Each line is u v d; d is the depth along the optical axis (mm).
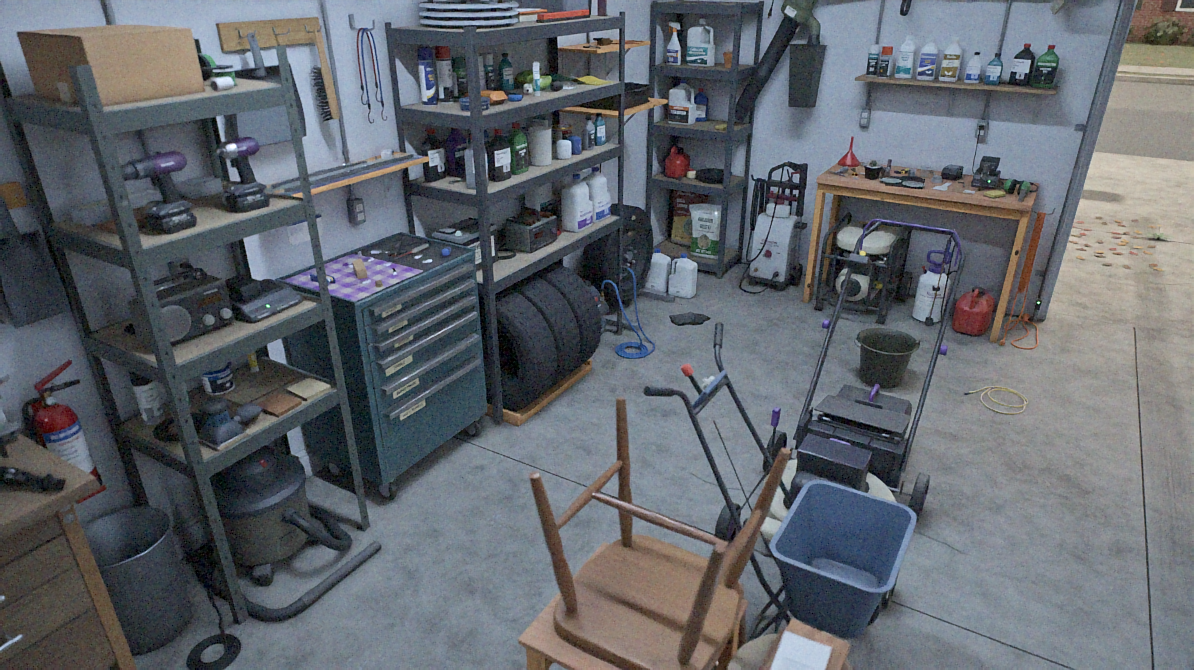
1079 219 6797
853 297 4841
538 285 3789
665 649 1750
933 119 4768
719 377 2277
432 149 3396
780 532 2224
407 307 3003
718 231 5488
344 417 2827
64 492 1843
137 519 2586
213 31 2570
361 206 3238
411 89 3390
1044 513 3162
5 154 2145
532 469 3437
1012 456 3528
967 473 3410
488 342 3576
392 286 2919
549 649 1792
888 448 3113
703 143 5627
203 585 2795
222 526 2474
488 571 2860
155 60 2034
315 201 3087
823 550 2480
